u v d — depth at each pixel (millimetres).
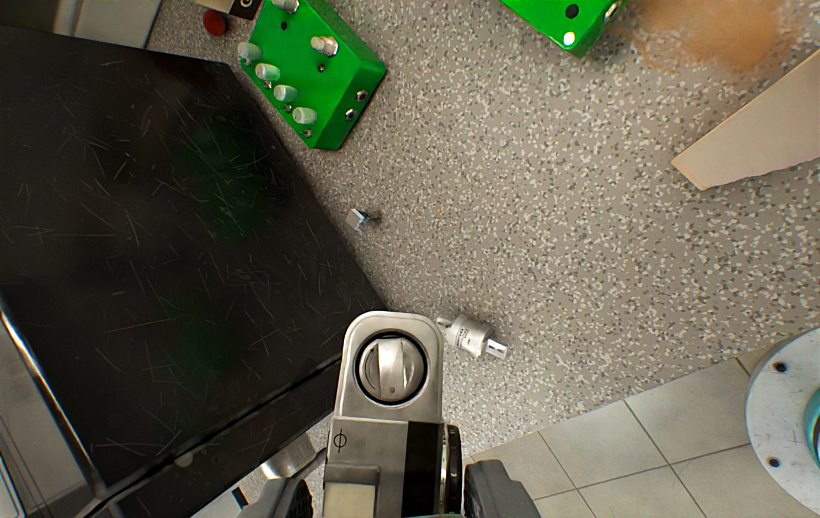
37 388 217
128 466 222
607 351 332
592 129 300
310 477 580
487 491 115
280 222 382
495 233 357
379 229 418
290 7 355
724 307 285
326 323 357
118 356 244
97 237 270
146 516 217
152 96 359
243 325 306
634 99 283
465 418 420
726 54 253
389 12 358
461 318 373
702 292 290
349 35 363
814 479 1004
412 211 393
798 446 1004
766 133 151
